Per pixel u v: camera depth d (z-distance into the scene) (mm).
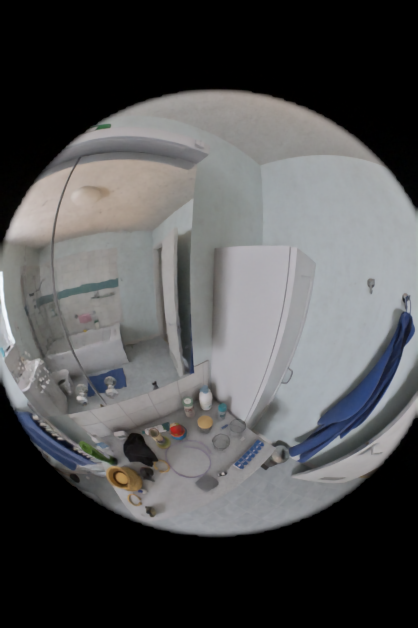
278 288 335
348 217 280
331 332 486
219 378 658
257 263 367
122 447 308
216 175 364
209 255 489
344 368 429
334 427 334
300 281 366
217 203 426
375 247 225
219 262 488
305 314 528
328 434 341
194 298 506
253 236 619
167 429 491
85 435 235
